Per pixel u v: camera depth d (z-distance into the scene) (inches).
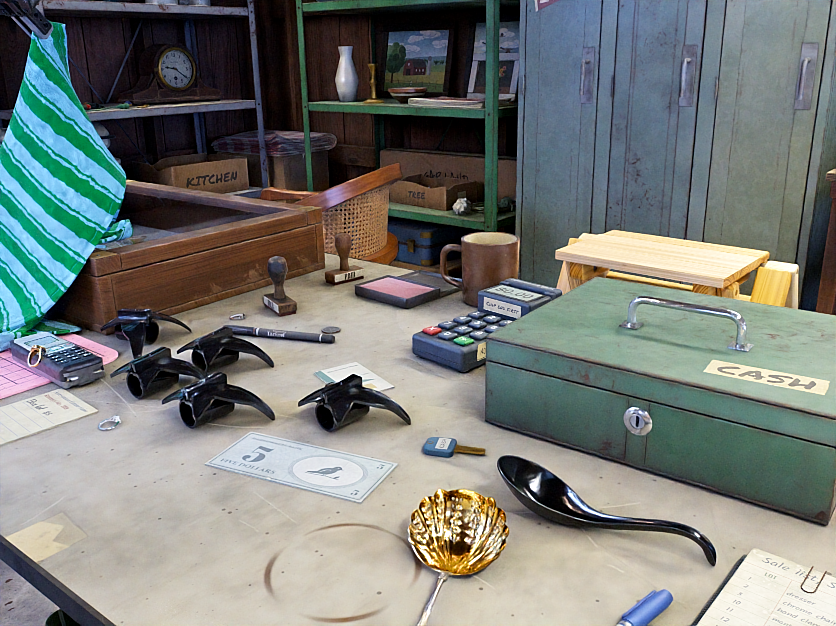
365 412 29.50
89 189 37.78
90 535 22.80
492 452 27.18
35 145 37.11
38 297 38.80
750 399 22.91
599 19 88.52
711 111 83.47
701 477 24.48
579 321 29.43
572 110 93.47
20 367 35.01
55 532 22.96
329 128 149.78
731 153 83.21
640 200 90.98
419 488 25.00
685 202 87.70
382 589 20.31
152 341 38.02
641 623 18.49
